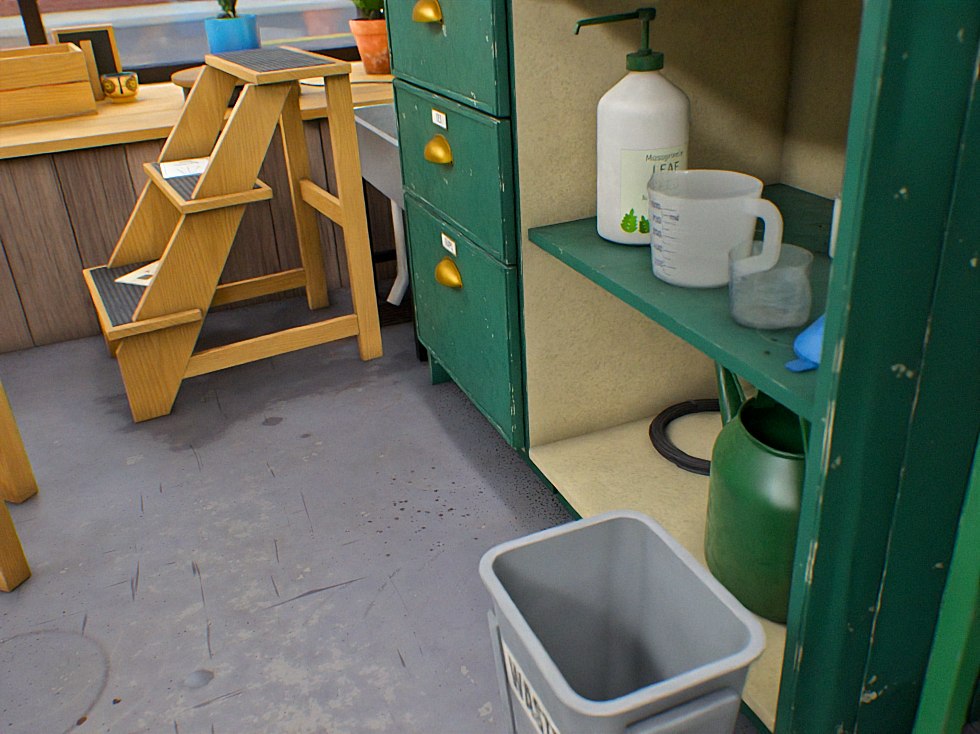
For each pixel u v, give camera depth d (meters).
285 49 2.030
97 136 2.087
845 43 1.240
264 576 1.381
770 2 1.292
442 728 1.098
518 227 1.288
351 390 1.930
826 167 1.326
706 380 1.540
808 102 1.331
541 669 0.724
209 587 1.365
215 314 2.371
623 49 1.233
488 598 1.307
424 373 1.984
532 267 1.317
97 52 2.553
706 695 0.728
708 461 1.356
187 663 1.223
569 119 1.244
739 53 1.306
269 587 1.357
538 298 1.342
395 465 1.648
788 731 0.916
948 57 0.640
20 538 1.508
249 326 2.284
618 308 1.407
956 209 0.705
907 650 0.939
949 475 0.843
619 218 1.178
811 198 1.341
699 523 1.247
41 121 2.289
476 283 1.454
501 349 1.412
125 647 1.258
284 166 2.299
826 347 0.733
